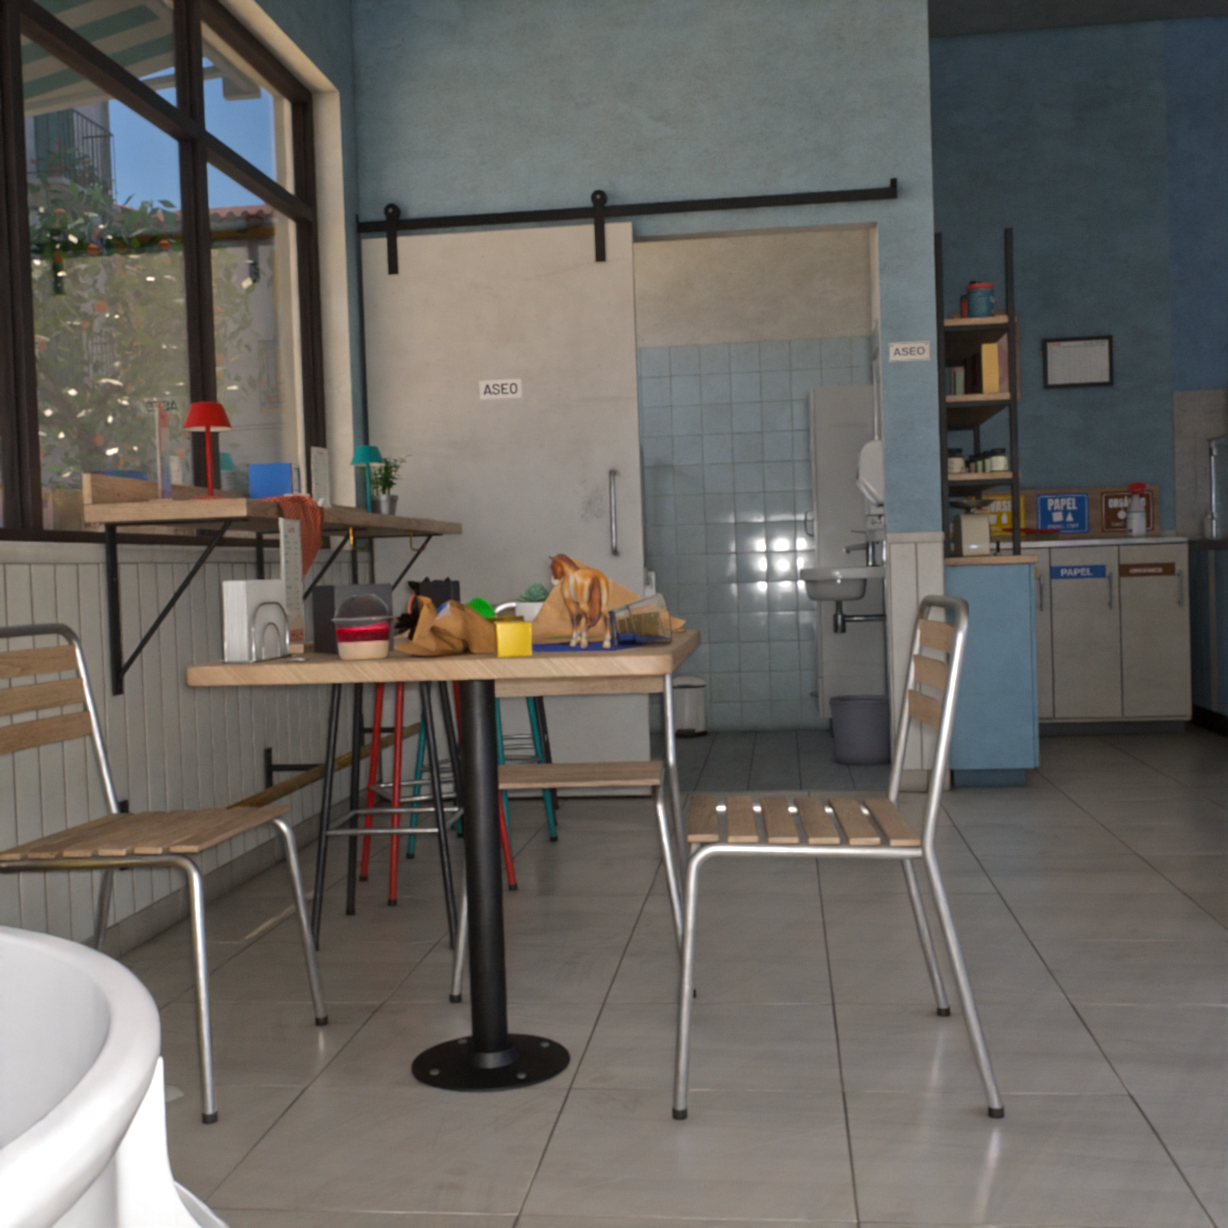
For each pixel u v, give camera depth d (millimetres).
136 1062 486
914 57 5068
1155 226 6852
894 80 5079
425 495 5276
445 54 5270
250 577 4112
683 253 7127
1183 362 6858
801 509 7095
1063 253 6907
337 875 4053
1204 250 6829
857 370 7039
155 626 3239
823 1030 2578
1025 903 3456
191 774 3664
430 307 5250
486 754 2425
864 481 5448
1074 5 6597
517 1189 1959
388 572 5303
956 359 6036
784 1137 2104
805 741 6682
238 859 3957
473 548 5261
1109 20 6799
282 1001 2866
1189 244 6836
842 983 2857
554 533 5223
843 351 7044
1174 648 6429
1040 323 6931
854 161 5105
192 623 3700
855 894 3609
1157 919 3267
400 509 5289
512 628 2102
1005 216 6934
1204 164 6816
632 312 5162
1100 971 2878
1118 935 3142
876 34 5081
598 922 3417
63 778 3017
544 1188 1959
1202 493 6863
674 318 7143
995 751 5175
